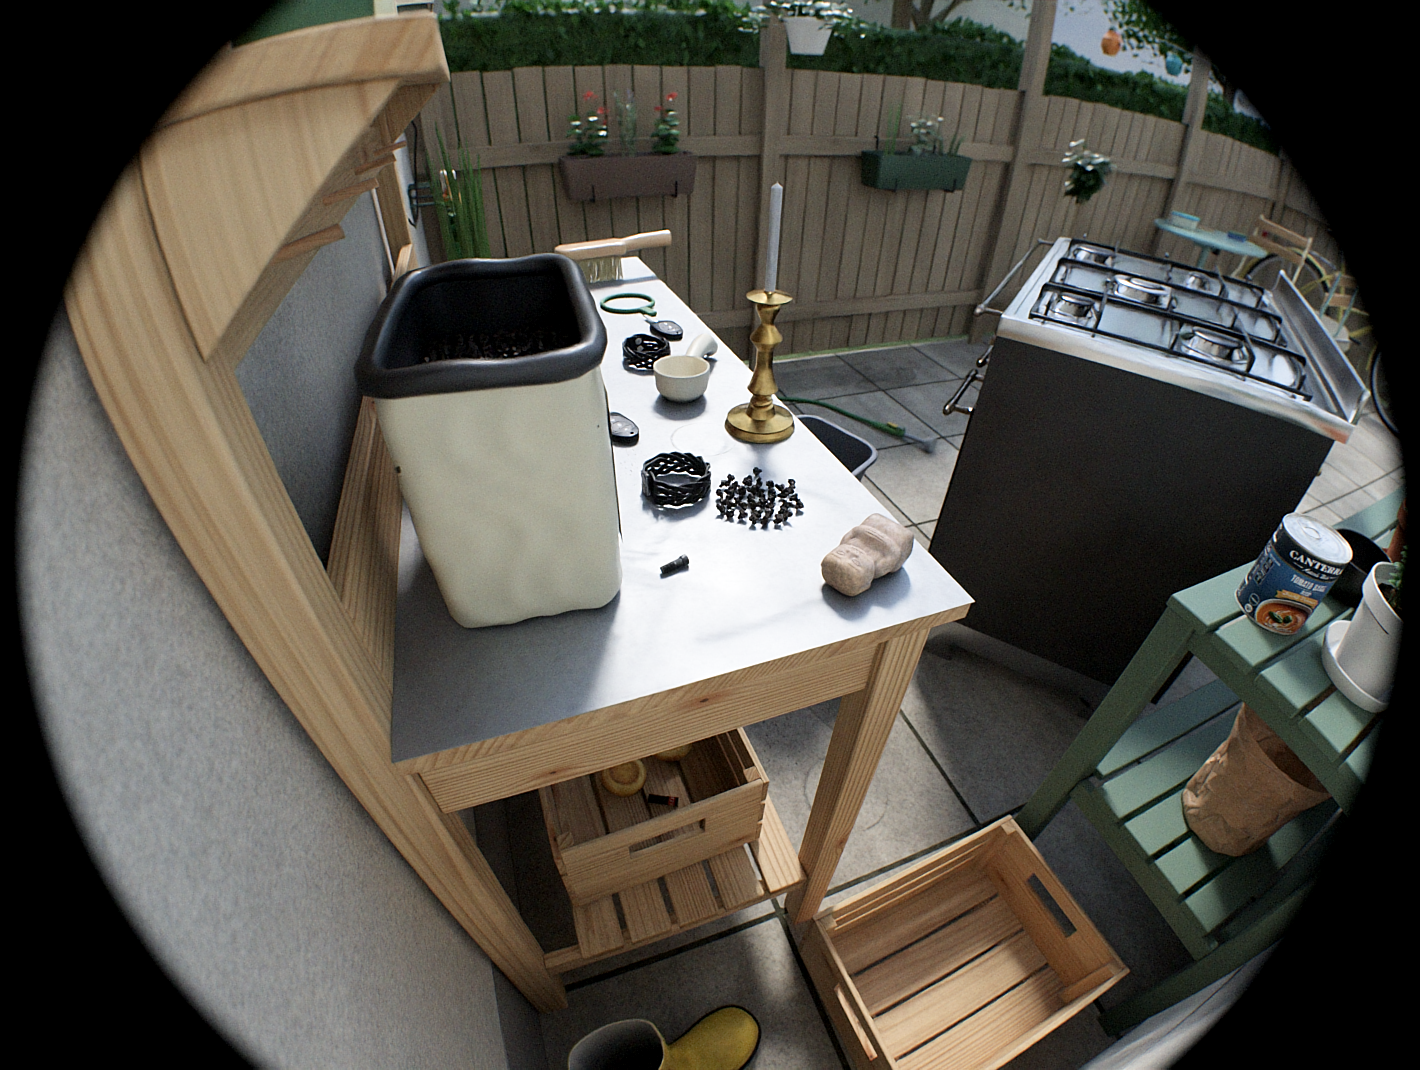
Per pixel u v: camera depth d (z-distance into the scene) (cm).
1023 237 296.0
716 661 46.1
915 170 235.7
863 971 97.2
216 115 18.3
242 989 22.7
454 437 36.8
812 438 72.8
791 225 253.9
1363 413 288.0
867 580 50.4
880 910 102.1
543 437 38.7
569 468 40.4
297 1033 25.7
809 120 228.7
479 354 51.4
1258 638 61.3
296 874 32.0
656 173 205.8
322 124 20.1
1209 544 101.2
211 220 20.5
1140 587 113.0
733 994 94.5
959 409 121.0
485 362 34.4
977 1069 76.1
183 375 22.4
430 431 36.3
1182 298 122.1
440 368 33.7
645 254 241.1
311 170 20.9
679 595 51.6
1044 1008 90.1
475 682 44.2
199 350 23.4
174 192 19.3
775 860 91.4
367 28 17.3
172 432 23.5
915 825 117.9
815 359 296.9
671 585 52.6
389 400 34.6
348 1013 32.2
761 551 56.3
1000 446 114.7
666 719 51.3
